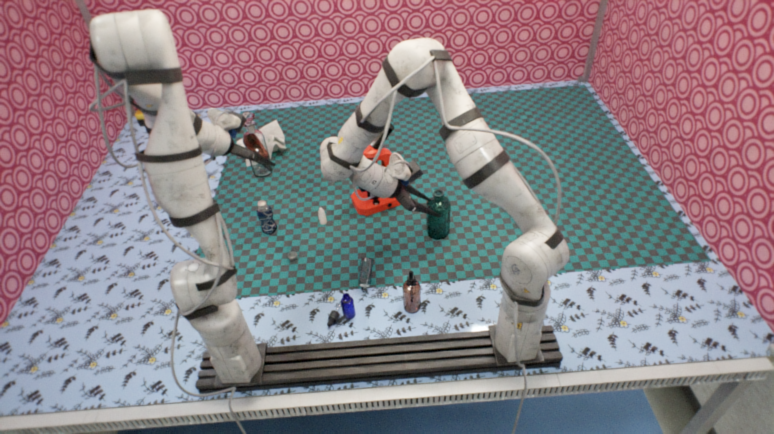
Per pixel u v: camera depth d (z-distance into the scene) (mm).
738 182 1221
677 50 1424
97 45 699
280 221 1517
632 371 1098
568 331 1179
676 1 1411
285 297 1301
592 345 1148
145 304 1310
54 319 1290
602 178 1582
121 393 1125
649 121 1600
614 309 1217
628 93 1720
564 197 1526
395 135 1826
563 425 1681
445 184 1603
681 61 1410
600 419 1689
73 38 1689
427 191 1583
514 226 1446
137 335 1239
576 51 1965
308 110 1992
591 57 1970
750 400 1553
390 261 1372
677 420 1899
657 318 1191
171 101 762
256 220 1527
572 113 1869
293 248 1430
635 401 1728
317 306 1274
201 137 1109
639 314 1202
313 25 1838
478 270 1331
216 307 904
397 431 1697
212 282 867
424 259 1371
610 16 1806
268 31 1844
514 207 915
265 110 2011
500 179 885
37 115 1480
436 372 1102
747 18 1151
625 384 1097
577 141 1736
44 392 1137
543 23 1881
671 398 1963
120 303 1317
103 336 1242
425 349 1119
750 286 1208
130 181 1710
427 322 1219
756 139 1152
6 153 1346
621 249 1358
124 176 1734
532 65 1996
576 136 1759
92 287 1364
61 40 1622
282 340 1204
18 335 1259
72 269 1418
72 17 1692
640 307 1217
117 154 1837
